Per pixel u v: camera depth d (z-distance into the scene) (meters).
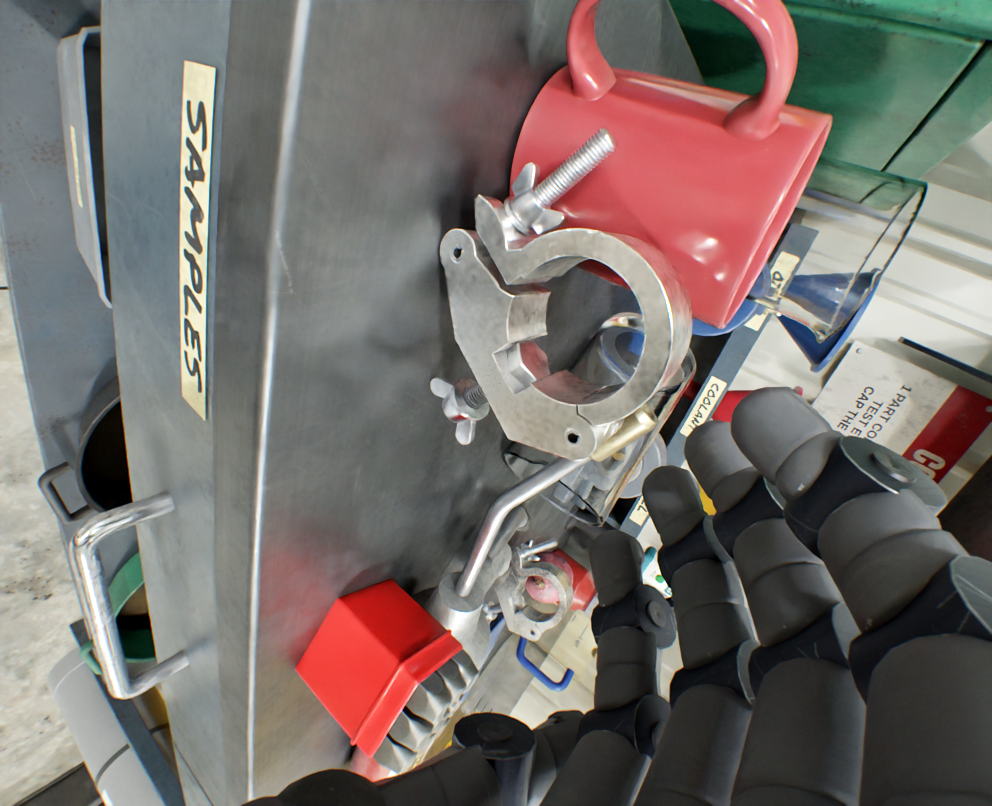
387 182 0.128
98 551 0.205
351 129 0.111
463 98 0.134
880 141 0.348
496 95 0.145
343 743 0.369
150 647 0.916
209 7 0.118
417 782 0.064
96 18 0.468
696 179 0.133
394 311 0.158
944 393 0.556
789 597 0.058
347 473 0.183
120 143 0.173
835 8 0.208
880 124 0.316
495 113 0.149
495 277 0.151
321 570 0.203
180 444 0.201
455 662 0.234
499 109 0.149
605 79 0.148
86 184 0.433
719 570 0.083
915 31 0.198
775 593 0.060
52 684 1.021
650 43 0.207
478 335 0.159
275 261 0.113
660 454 0.481
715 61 0.324
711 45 0.300
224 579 0.184
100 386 0.669
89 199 0.439
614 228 0.154
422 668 0.213
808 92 0.314
